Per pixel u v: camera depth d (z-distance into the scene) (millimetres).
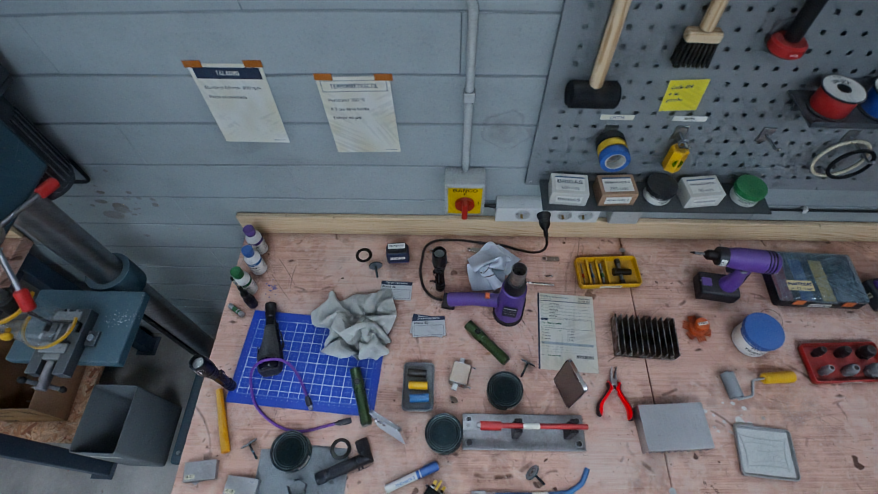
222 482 998
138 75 905
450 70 885
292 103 960
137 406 1661
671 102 905
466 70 866
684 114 942
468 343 1167
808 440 1037
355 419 1069
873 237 1303
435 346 1163
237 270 1161
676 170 1010
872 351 1102
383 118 988
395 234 1341
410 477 988
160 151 1089
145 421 1706
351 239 1335
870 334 1172
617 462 1017
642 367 1131
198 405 1086
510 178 1150
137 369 2043
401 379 1119
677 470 1007
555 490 989
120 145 1072
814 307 1214
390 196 1221
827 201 1199
